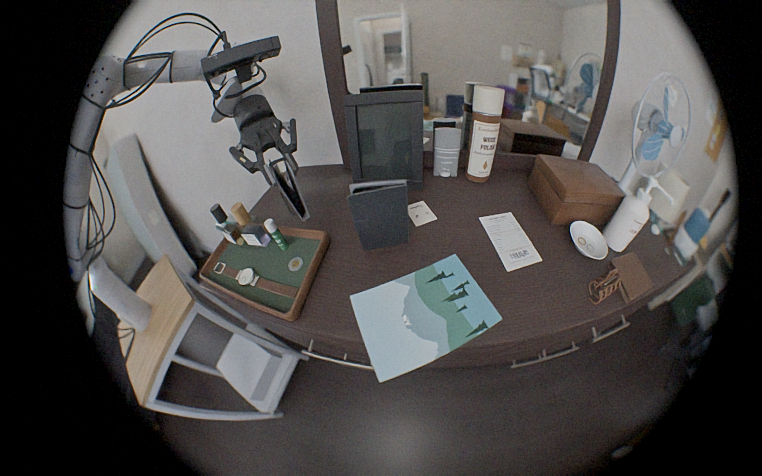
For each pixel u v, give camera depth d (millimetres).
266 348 631
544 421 384
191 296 272
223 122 491
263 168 260
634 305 188
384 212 275
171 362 439
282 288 255
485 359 387
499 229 337
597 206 280
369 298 254
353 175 441
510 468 234
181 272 413
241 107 235
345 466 321
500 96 315
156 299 225
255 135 252
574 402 394
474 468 286
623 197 250
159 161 613
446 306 238
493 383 622
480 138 381
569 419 331
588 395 384
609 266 227
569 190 274
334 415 536
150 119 417
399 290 262
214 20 239
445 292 255
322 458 338
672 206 249
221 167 630
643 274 175
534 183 403
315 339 292
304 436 419
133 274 842
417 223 361
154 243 689
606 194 258
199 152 577
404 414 556
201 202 815
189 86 371
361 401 606
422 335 211
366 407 583
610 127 376
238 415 269
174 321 205
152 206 661
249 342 589
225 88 193
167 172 671
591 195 268
